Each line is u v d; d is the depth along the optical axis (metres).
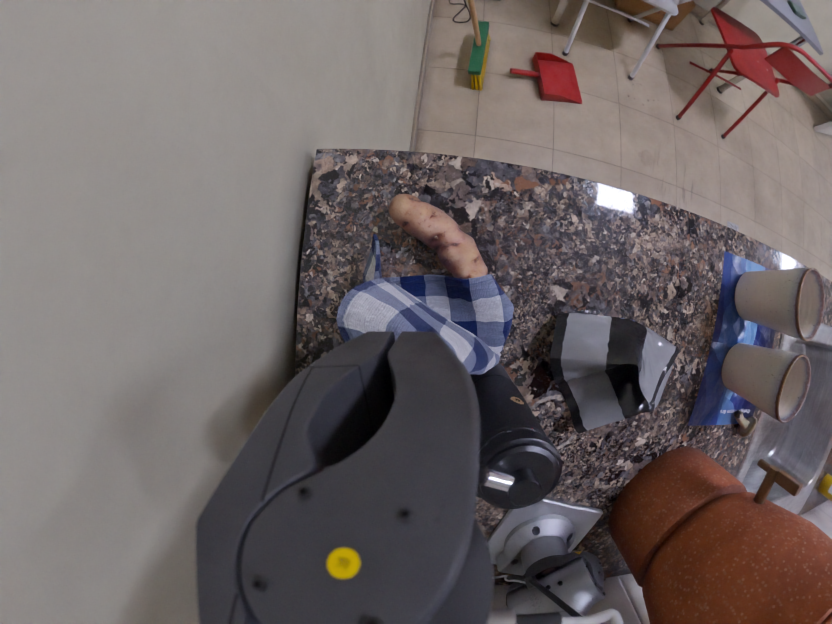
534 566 0.295
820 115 0.705
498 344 0.314
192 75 0.138
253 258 0.272
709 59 0.882
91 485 0.102
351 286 0.345
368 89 0.501
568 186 0.305
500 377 0.280
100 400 0.118
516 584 0.288
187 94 0.141
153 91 0.115
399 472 0.067
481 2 1.020
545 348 0.333
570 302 0.323
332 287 0.348
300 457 0.072
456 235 0.294
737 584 0.109
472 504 0.058
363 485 0.064
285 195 0.309
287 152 0.292
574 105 1.066
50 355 0.086
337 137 0.416
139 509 0.136
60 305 0.091
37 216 0.071
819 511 0.274
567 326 0.303
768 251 0.273
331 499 0.061
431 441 0.074
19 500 0.053
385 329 0.164
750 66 0.518
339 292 0.348
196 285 0.199
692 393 0.319
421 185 0.323
